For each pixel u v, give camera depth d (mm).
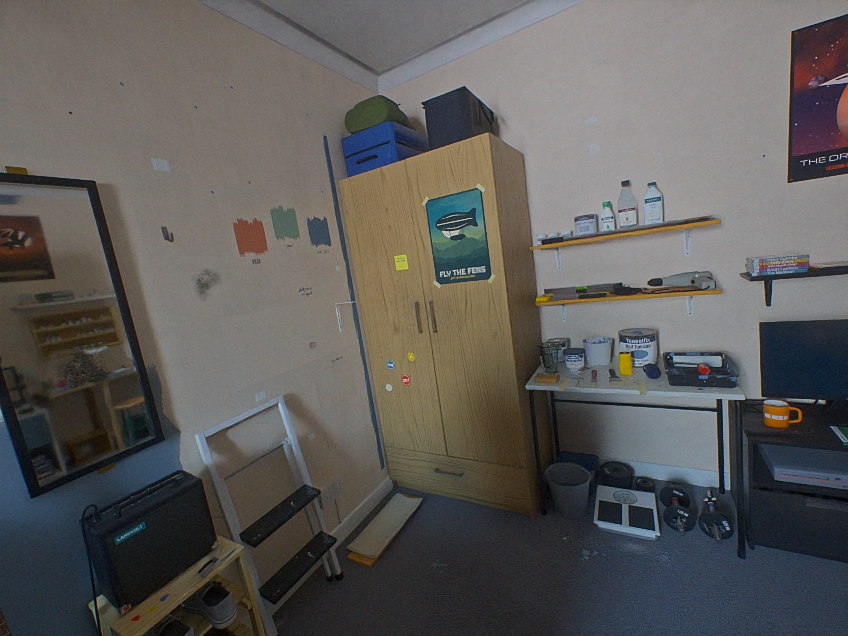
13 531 973
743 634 1251
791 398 1571
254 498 1562
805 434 1463
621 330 1948
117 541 1001
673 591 1433
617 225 1941
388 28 1930
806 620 1265
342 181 2054
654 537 1664
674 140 1755
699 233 1779
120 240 1205
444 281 1865
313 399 1863
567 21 1869
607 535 1746
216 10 1523
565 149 1989
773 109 1572
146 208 1273
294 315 1788
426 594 1579
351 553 1847
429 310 1944
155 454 1260
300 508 1543
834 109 1486
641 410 2064
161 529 1087
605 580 1521
